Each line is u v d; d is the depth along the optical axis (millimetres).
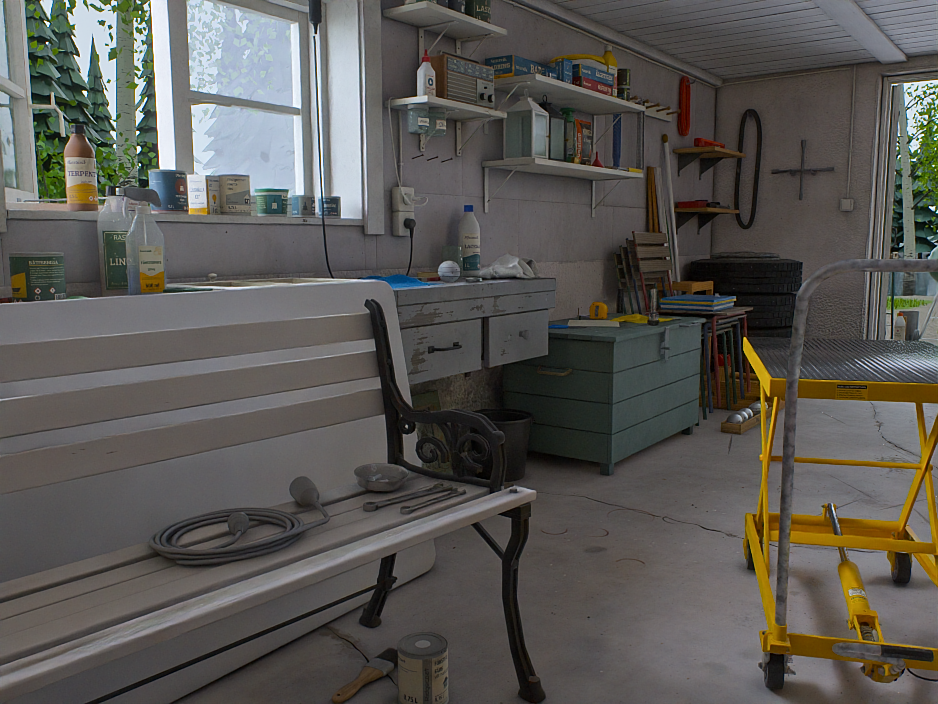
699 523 2655
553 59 3548
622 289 4101
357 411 1783
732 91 5272
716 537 2530
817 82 4973
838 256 5013
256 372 1614
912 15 3805
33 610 1152
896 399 1549
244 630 1769
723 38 4227
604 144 4143
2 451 1422
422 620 1985
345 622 1975
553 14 3609
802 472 3230
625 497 2925
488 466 3103
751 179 5261
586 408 3196
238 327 1597
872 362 1791
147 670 1585
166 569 1277
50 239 1944
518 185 3540
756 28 4031
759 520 2236
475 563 2332
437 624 1964
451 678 1721
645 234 4211
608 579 2221
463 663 1782
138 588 1208
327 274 2678
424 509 1536
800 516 2217
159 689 1600
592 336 3133
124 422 1605
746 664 1774
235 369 1582
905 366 1738
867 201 4885
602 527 2620
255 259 2435
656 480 3131
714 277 4828
